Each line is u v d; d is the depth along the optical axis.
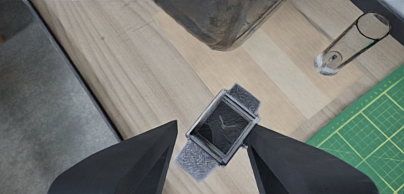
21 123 1.317
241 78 0.380
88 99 1.359
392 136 0.355
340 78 0.380
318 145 0.350
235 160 0.345
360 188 0.068
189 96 0.374
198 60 0.389
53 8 0.421
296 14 0.416
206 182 0.336
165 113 0.366
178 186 0.334
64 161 1.257
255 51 0.394
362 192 0.067
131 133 0.356
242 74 0.382
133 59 0.393
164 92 0.376
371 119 0.362
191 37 0.402
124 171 0.076
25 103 1.350
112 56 0.395
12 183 1.227
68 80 1.393
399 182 0.336
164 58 0.394
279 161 0.087
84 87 0.365
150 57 0.395
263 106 0.366
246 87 0.375
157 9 0.423
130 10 0.422
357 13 0.421
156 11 0.422
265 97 0.370
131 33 0.408
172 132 0.133
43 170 1.244
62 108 1.342
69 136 1.296
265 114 0.362
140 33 0.408
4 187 1.221
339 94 0.372
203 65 0.386
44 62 1.426
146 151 0.092
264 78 0.380
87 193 0.069
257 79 0.379
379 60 0.394
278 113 0.363
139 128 0.359
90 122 1.319
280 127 0.356
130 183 0.079
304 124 0.362
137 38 0.405
